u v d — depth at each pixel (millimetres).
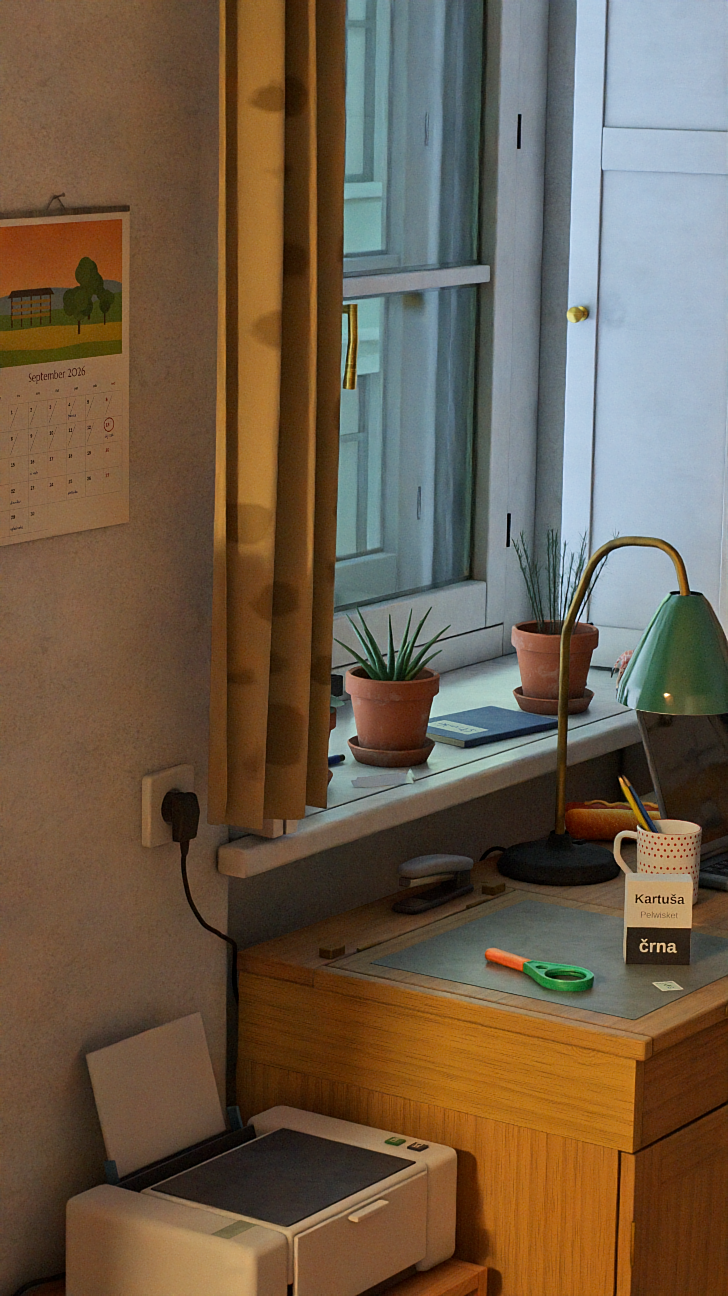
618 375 4668
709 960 3771
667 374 4634
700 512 4646
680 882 3729
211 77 3541
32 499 3372
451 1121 3638
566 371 4697
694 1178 3648
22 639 3393
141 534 3538
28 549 3384
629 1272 3535
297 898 4195
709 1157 3657
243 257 3424
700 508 4645
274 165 3402
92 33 3367
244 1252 3286
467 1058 3613
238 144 3406
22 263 3314
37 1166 3524
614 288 4649
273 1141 3591
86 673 3489
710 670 3953
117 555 3508
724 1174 3709
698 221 4576
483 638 4789
